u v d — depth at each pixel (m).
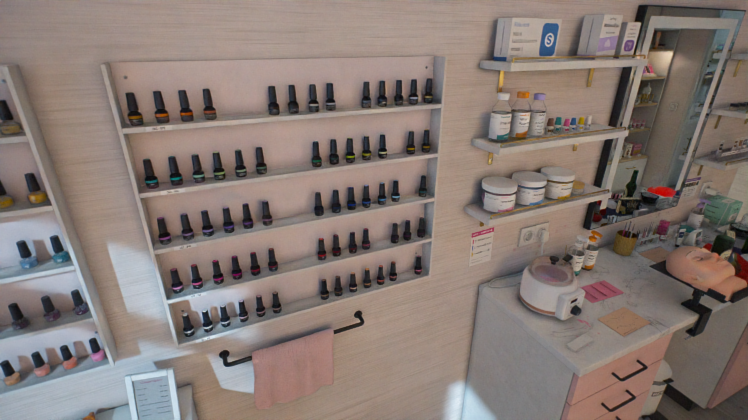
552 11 1.210
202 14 0.827
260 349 1.163
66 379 0.934
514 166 1.391
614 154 1.556
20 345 0.913
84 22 0.751
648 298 1.471
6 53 0.721
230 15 0.850
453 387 1.747
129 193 0.896
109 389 1.054
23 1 0.705
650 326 1.329
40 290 0.888
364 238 1.185
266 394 1.198
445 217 1.342
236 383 1.227
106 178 0.865
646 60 1.279
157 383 1.005
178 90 0.832
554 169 1.421
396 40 1.031
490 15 1.123
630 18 1.363
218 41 0.858
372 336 1.407
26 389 0.902
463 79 1.165
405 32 1.033
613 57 1.295
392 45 1.031
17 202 0.803
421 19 1.039
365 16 0.973
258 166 0.958
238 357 1.193
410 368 1.567
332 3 0.929
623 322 1.343
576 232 1.704
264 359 1.150
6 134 0.741
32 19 0.719
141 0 0.776
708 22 1.498
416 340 1.519
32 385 0.905
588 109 1.445
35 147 0.743
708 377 1.917
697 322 1.393
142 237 0.944
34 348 0.929
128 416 1.052
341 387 1.437
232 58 0.883
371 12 0.976
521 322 1.357
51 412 1.010
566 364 1.202
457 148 1.252
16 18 0.710
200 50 0.850
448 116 1.191
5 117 0.723
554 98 1.351
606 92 1.452
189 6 0.813
